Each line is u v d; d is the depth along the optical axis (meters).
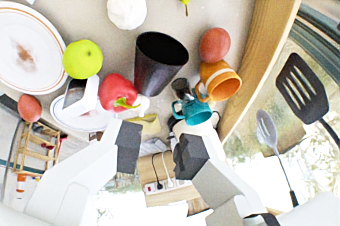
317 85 0.105
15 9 0.089
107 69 0.253
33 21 0.117
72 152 2.650
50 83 0.216
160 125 0.526
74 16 0.148
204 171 0.051
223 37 0.195
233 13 0.203
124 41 0.213
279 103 2.658
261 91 3.246
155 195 0.742
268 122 0.244
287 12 0.129
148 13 0.182
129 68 0.267
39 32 0.137
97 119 0.380
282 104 2.338
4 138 0.957
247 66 0.299
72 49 0.149
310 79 0.115
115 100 0.242
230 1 0.182
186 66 0.301
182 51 0.223
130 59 0.249
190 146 0.054
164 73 0.193
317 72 1.284
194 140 0.058
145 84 0.223
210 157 0.051
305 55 1.366
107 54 0.225
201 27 0.222
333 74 0.129
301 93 0.136
